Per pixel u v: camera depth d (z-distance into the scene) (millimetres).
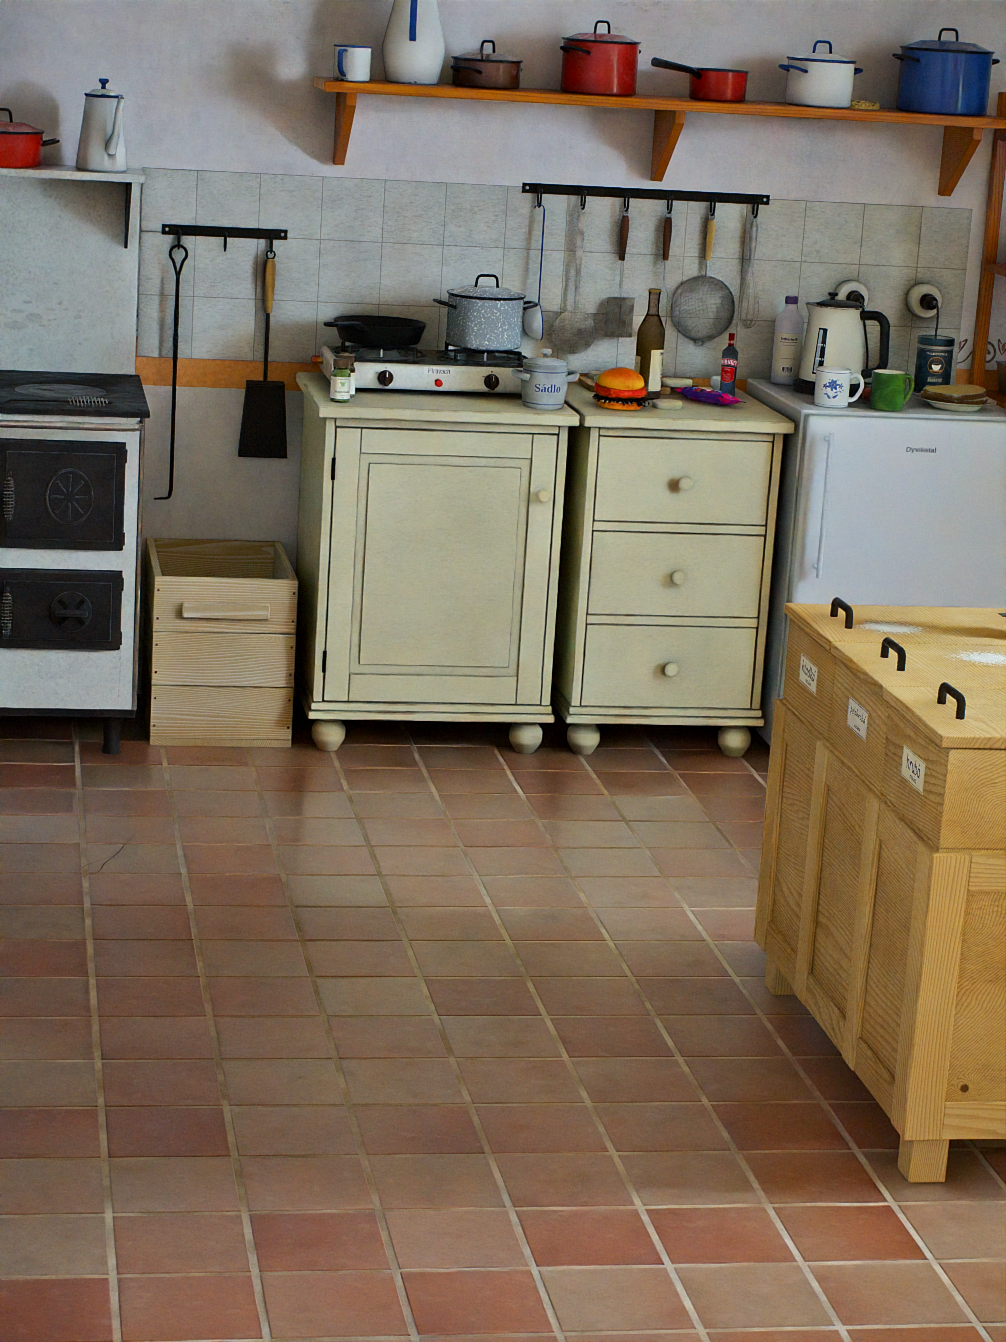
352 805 6121
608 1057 4761
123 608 6283
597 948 5297
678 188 6851
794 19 6795
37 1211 4036
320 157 6691
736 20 6772
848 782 4603
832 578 6506
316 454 6493
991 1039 4272
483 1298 3855
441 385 6509
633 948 5310
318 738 6511
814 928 4801
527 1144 4378
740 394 6876
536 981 5101
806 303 6744
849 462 6443
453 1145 4358
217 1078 4564
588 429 6435
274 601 6451
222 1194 4131
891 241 6964
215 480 6843
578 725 6619
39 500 6168
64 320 6650
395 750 6575
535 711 6560
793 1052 4833
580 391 6755
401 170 6730
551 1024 4897
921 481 6483
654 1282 3935
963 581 6561
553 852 5872
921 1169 4319
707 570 6549
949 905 4191
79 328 6660
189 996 4919
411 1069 4651
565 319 6847
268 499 6876
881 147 6909
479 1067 4679
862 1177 4333
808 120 6862
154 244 6670
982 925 4222
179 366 6759
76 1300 3776
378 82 6482
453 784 6325
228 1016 4840
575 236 6831
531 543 6463
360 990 5000
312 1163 4258
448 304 6571
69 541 6205
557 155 6783
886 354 6707
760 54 6803
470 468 6397
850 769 4605
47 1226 3991
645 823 6118
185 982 4985
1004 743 4156
